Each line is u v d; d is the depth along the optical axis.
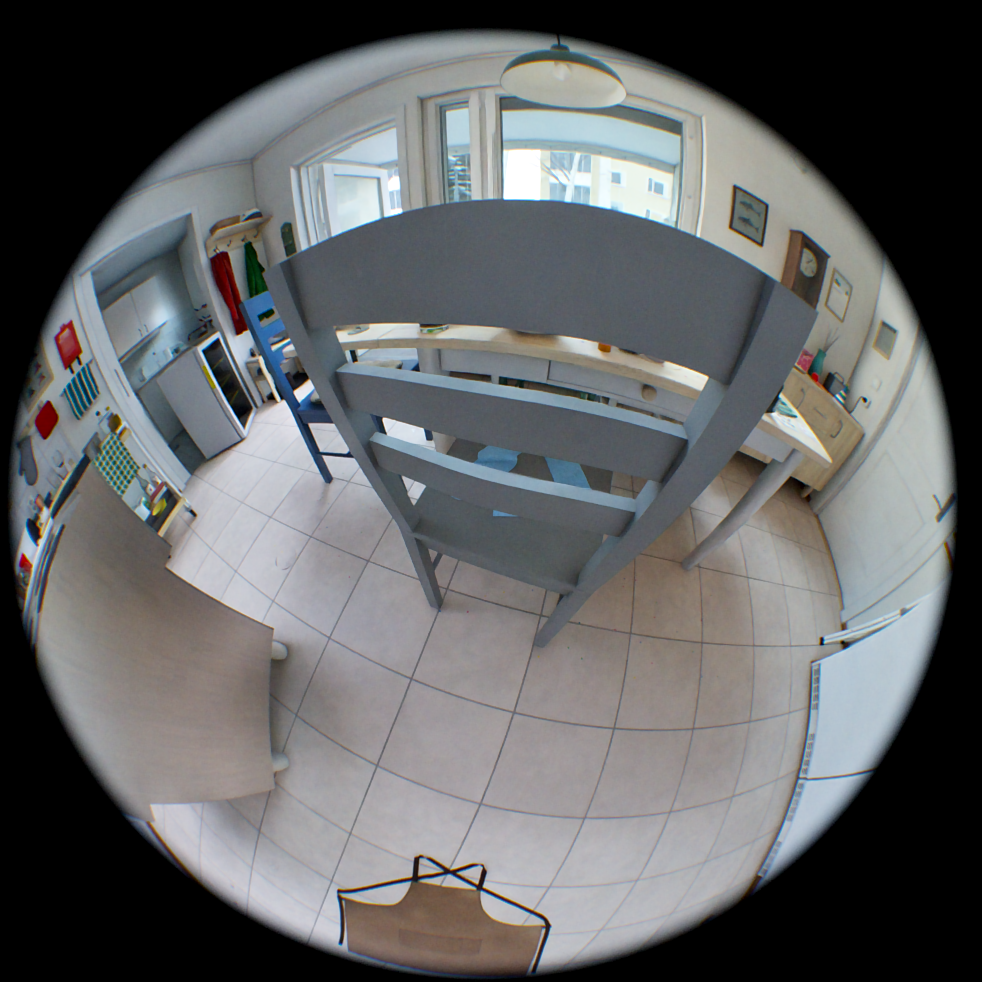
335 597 0.900
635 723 0.600
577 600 0.496
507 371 0.572
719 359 0.101
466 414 0.214
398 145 0.556
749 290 0.063
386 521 1.109
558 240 0.087
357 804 0.437
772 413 0.351
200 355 0.965
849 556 0.610
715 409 0.124
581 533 0.532
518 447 0.223
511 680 0.734
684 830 0.259
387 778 0.518
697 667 0.676
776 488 0.479
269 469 1.352
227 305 1.107
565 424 0.192
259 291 1.281
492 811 0.457
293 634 0.796
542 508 0.296
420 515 0.568
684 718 0.570
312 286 0.149
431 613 0.875
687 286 0.081
